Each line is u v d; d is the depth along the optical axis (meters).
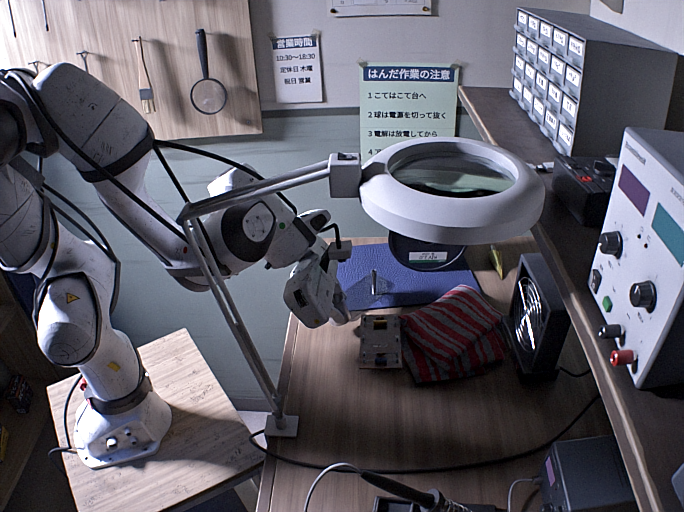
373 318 0.877
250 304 1.376
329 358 0.860
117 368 0.770
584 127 0.599
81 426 0.825
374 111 1.032
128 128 0.565
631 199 0.321
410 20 0.913
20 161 0.581
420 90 0.998
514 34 0.911
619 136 0.601
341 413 0.760
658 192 0.281
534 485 0.622
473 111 0.817
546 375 0.768
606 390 0.331
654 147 0.288
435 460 0.677
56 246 0.637
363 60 0.969
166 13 0.901
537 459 0.658
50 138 0.516
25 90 0.491
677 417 0.287
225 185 0.721
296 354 0.871
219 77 0.986
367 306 0.962
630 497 0.490
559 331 0.707
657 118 0.577
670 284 0.268
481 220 0.405
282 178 0.499
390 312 0.952
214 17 0.908
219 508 1.113
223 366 1.542
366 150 1.087
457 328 0.860
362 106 1.027
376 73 0.982
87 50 0.944
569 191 0.517
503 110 0.815
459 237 0.410
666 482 0.248
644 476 0.256
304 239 0.793
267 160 1.115
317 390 0.801
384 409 0.762
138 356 0.846
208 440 0.889
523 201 0.421
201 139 1.088
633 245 0.321
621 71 0.546
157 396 0.908
